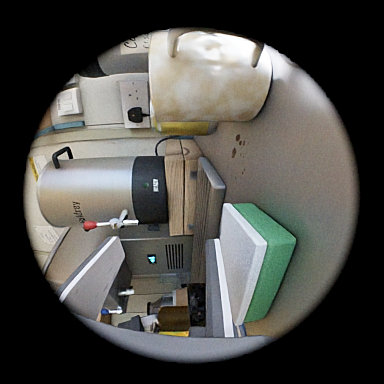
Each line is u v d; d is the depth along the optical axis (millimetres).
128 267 693
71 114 460
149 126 496
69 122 465
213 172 262
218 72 95
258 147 134
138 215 383
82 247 530
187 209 423
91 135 506
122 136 526
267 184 124
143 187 360
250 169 151
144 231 626
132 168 371
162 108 112
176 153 378
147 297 979
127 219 358
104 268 85
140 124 488
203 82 98
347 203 58
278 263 94
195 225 431
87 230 480
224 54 90
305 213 85
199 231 364
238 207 136
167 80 94
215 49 89
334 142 63
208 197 261
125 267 650
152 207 374
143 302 948
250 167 151
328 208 69
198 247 399
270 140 116
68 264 462
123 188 354
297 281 89
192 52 87
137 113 447
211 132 260
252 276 94
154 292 1014
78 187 341
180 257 691
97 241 561
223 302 54
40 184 329
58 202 337
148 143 560
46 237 763
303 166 85
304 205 86
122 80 432
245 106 117
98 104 460
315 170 76
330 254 66
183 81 96
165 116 122
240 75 98
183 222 454
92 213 361
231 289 127
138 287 1035
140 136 535
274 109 107
